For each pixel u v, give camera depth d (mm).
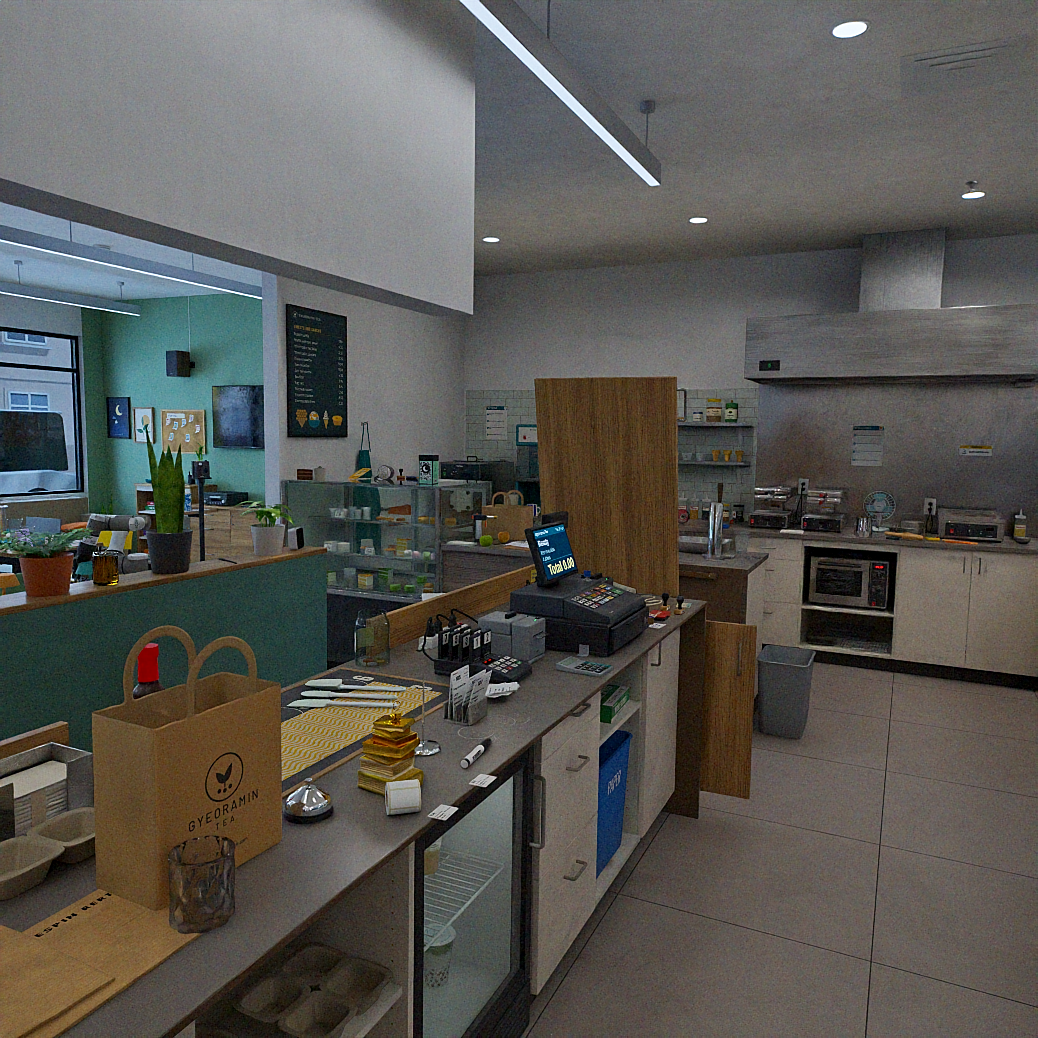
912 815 3527
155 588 3129
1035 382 5734
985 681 5441
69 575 2842
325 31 1953
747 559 4562
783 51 3038
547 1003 2327
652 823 3395
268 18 1786
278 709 1329
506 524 5209
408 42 2258
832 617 6410
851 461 6263
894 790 3770
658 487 3339
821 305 6265
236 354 8703
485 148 4104
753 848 3213
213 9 1652
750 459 6571
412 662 2405
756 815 3491
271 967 1660
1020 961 2569
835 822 3445
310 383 5637
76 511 9129
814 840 3288
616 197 4909
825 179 4521
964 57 3057
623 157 3323
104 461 9635
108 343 9474
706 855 3152
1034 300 5701
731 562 4444
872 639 6083
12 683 2654
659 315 6787
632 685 3010
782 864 3099
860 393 6198
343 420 5985
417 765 1668
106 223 1565
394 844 1350
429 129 2375
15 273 7833
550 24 2861
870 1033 2243
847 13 2768
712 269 6579
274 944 1089
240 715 1260
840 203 4979
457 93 2503
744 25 2851
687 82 3308
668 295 6743
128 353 9356
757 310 6461
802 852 3192
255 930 1118
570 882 2390
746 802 3612
